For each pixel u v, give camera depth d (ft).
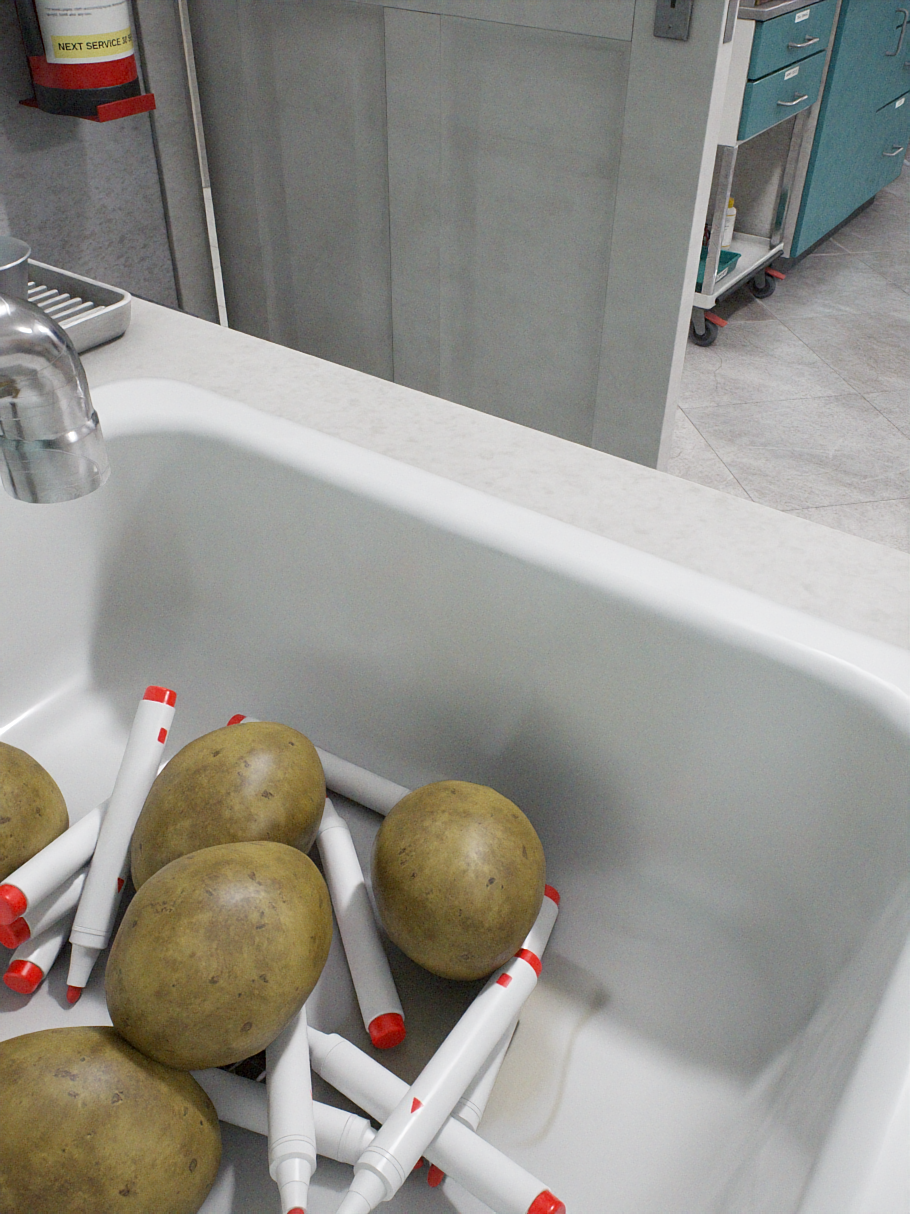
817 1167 0.820
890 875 1.183
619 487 1.639
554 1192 1.204
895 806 1.202
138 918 1.143
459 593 1.531
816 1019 1.195
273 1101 1.184
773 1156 0.984
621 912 1.487
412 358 5.760
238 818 1.367
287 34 5.220
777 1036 1.299
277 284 6.167
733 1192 1.064
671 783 1.437
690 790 1.423
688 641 1.345
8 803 1.362
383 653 1.662
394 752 1.702
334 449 1.660
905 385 8.462
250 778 1.399
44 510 1.686
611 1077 1.313
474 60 4.682
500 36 4.559
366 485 1.581
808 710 1.285
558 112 4.548
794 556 1.497
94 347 2.020
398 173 5.206
